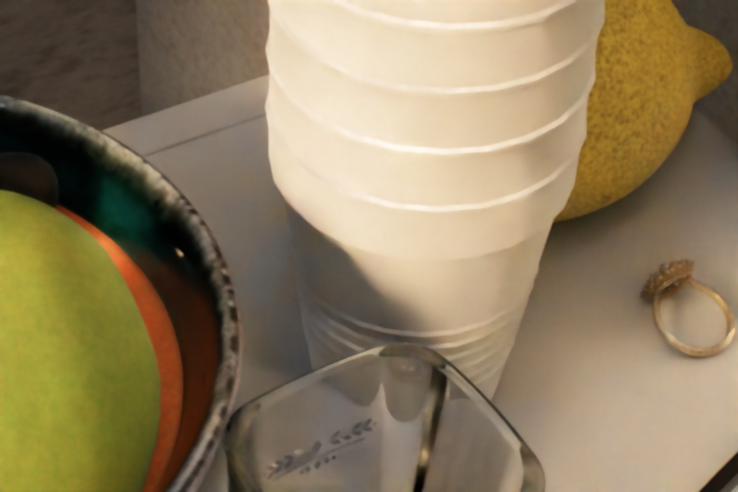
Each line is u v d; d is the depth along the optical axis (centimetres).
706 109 50.5
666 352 43.5
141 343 30.9
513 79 33.0
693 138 49.8
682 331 44.1
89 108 88.9
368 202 34.8
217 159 48.2
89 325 29.5
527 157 34.6
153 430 30.9
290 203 36.6
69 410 29.0
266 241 45.9
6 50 83.9
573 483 40.3
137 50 88.3
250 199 47.1
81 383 29.1
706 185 48.3
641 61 42.7
